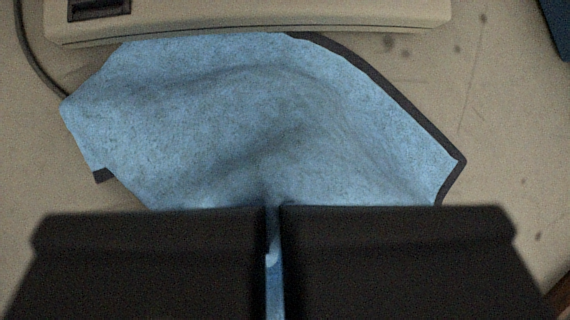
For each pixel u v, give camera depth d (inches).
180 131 6.10
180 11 5.86
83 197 7.28
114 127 6.18
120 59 6.96
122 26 5.86
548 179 8.86
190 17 5.96
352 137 6.18
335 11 6.26
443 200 8.39
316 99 6.19
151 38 6.84
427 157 8.13
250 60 7.42
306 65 7.56
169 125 6.14
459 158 8.25
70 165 7.19
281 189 4.52
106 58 7.14
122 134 6.18
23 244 7.13
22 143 6.99
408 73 8.04
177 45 7.19
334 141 5.45
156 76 7.00
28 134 7.00
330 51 7.66
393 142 7.91
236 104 6.13
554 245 9.09
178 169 6.00
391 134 7.92
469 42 8.21
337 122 5.98
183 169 5.97
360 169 5.49
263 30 7.07
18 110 6.92
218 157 5.89
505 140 8.54
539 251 9.01
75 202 7.26
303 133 5.38
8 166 6.97
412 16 6.49
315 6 6.16
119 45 7.16
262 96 6.17
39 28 6.85
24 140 6.99
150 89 6.53
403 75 8.03
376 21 6.73
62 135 7.12
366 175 5.52
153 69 7.05
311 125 5.57
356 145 6.08
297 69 7.40
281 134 5.54
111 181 7.35
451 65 8.18
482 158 8.47
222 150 5.92
